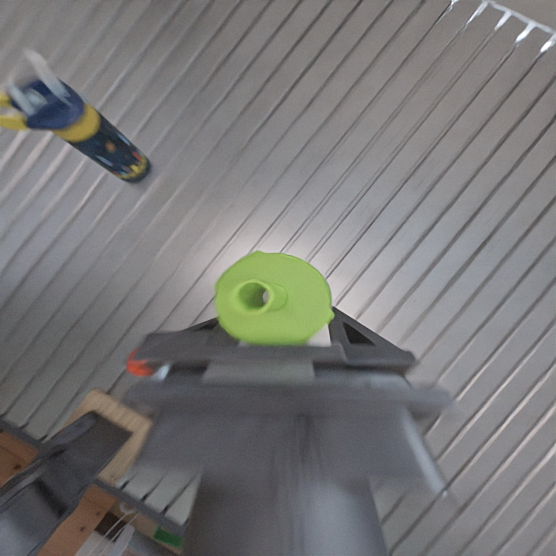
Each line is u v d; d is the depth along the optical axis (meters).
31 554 0.202
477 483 0.344
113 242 0.382
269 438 0.054
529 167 0.342
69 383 0.374
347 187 0.355
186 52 0.367
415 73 0.351
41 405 0.388
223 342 0.101
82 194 0.374
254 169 0.362
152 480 0.366
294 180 0.358
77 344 0.373
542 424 0.340
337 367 0.075
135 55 0.371
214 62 0.365
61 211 0.376
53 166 0.377
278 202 0.359
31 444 0.379
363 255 0.353
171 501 0.377
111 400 0.361
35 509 0.218
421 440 0.051
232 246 0.362
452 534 0.345
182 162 0.367
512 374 0.343
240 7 0.364
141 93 0.375
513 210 0.346
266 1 0.362
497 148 0.351
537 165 0.342
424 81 0.351
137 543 1.228
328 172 0.356
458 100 0.348
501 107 0.345
